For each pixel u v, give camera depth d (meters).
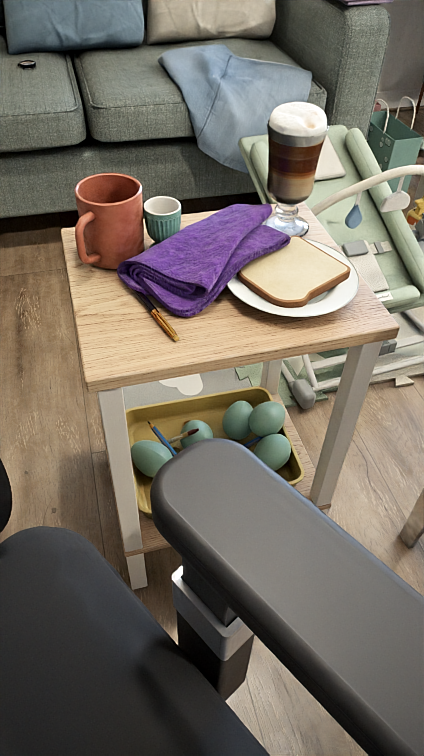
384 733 0.239
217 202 1.943
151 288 0.672
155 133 1.489
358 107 1.602
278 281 0.679
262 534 0.301
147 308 0.668
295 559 0.292
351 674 0.254
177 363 0.612
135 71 1.546
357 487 1.144
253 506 0.313
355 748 0.826
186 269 0.672
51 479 1.138
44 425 1.235
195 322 0.661
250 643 0.452
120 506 0.789
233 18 1.695
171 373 0.616
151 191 1.644
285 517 0.309
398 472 1.172
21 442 1.201
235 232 0.690
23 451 1.185
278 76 1.529
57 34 1.604
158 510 0.313
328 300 0.672
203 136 1.504
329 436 0.837
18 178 1.520
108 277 0.718
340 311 0.682
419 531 1.001
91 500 1.106
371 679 0.252
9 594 0.431
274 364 1.067
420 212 1.177
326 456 0.862
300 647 0.262
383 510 1.108
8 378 1.331
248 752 0.378
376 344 0.691
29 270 1.636
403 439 1.234
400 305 1.282
